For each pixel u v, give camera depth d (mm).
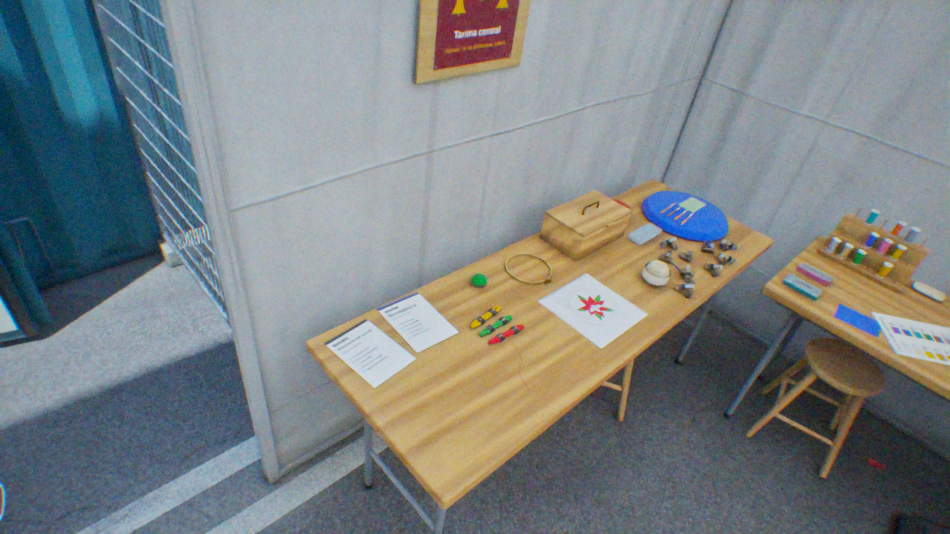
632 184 2688
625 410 2354
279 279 1452
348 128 1345
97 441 1950
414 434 1279
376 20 1239
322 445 2017
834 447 2129
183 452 1958
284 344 1599
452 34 1386
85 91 2220
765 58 2327
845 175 2261
